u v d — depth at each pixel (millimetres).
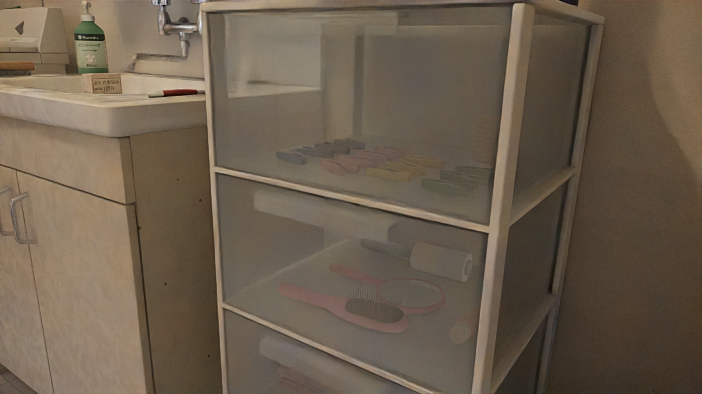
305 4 615
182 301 929
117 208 816
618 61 814
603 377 940
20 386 1353
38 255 1034
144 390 901
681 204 808
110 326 921
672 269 836
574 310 944
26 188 996
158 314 890
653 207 831
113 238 845
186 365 965
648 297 866
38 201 978
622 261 877
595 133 857
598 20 756
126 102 770
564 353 973
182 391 969
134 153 795
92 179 841
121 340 909
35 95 865
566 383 984
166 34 1295
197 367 989
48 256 1007
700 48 750
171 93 864
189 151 881
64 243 953
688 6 747
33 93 873
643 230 847
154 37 1430
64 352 1067
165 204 860
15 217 983
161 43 1419
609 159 853
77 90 1324
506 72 496
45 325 1094
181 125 855
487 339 576
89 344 989
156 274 871
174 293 910
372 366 686
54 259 994
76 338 1017
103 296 911
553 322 915
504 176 521
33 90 914
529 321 811
